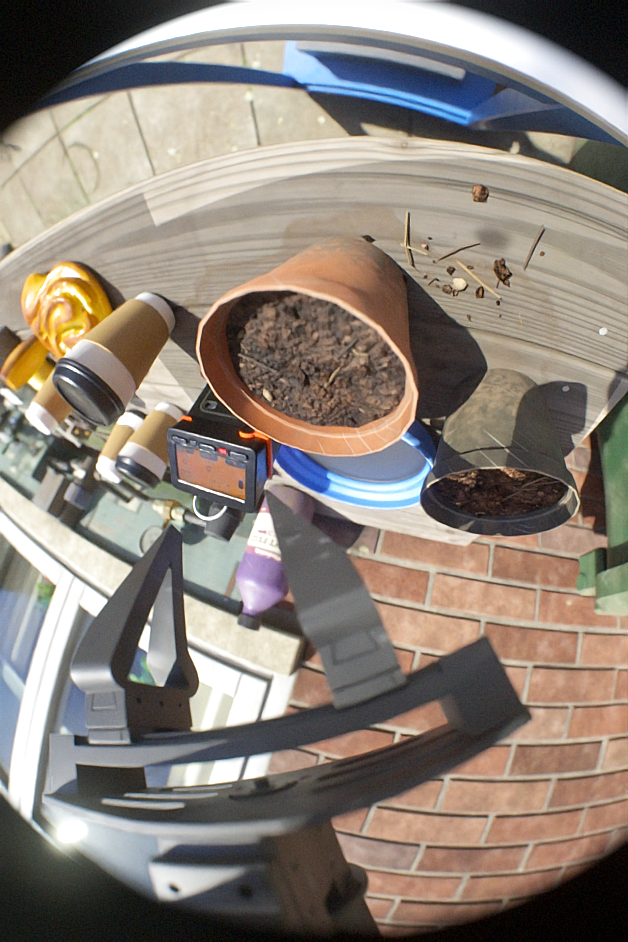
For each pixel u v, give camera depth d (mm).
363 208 123
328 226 136
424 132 484
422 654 452
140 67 117
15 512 590
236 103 464
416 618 483
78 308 183
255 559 427
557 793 272
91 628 75
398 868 238
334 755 373
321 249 123
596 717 334
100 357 158
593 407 180
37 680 436
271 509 116
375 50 233
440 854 246
